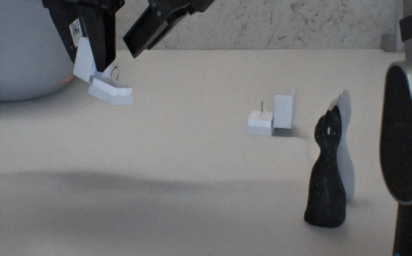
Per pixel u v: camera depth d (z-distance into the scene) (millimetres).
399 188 561
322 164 834
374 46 1629
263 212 875
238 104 1246
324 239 814
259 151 1054
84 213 858
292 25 1595
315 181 837
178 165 1000
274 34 1594
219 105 1239
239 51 1573
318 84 1366
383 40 1610
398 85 558
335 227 837
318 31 1605
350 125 1163
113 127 1127
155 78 1373
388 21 1622
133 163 1001
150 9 862
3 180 932
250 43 1591
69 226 826
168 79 1369
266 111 1217
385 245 801
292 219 859
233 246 797
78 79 1353
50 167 978
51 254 766
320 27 1604
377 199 912
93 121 1149
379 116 1206
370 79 1405
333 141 825
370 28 1620
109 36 924
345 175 897
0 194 894
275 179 965
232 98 1276
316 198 840
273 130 1124
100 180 946
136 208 876
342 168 897
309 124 1163
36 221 833
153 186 935
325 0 1594
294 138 1105
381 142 582
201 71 1424
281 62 1501
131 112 1194
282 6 1584
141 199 899
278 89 1123
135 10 1545
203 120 1169
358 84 1372
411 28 564
